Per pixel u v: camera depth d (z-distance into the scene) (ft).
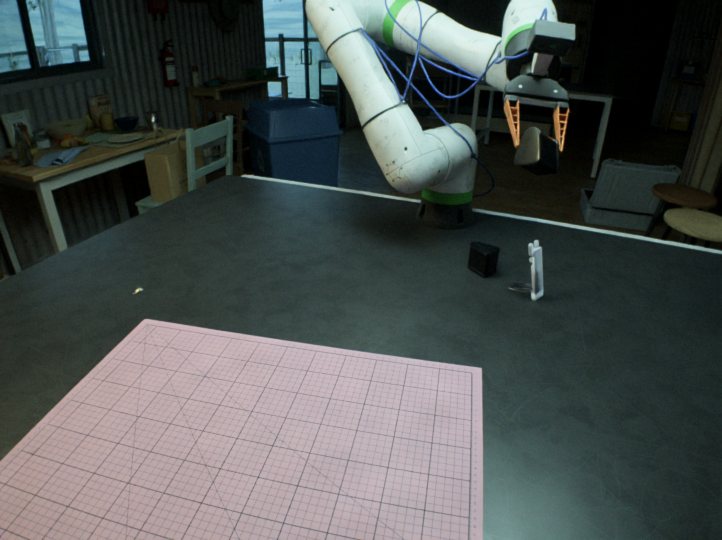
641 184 9.958
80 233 10.150
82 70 9.332
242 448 1.902
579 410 2.096
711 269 3.329
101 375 2.278
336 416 2.069
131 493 1.689
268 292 3.026
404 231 3.898
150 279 3.166
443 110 18.680
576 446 1.910
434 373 2.325
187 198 4.613
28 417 2.015
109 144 8.047
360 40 3.305
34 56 8.353
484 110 18.953
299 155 9.484
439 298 2.969
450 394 2.192
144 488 1.712
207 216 4.186
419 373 2.326
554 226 4.023
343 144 18.176
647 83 31.178
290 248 3.603
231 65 13.369
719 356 2.414
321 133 9.423
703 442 1.891
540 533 1.566
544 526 1.590
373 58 3.338
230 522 1.602
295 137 9.192
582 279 3.190
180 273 3.244
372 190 13.283
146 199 8.376
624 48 30.776
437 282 3.149
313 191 4.788
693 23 20.848
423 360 2.415
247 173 13.972
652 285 3.116
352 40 3.287
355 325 2.706
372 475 1.791
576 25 22.493
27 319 2.714
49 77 8.607
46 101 8.739
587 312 2.823
